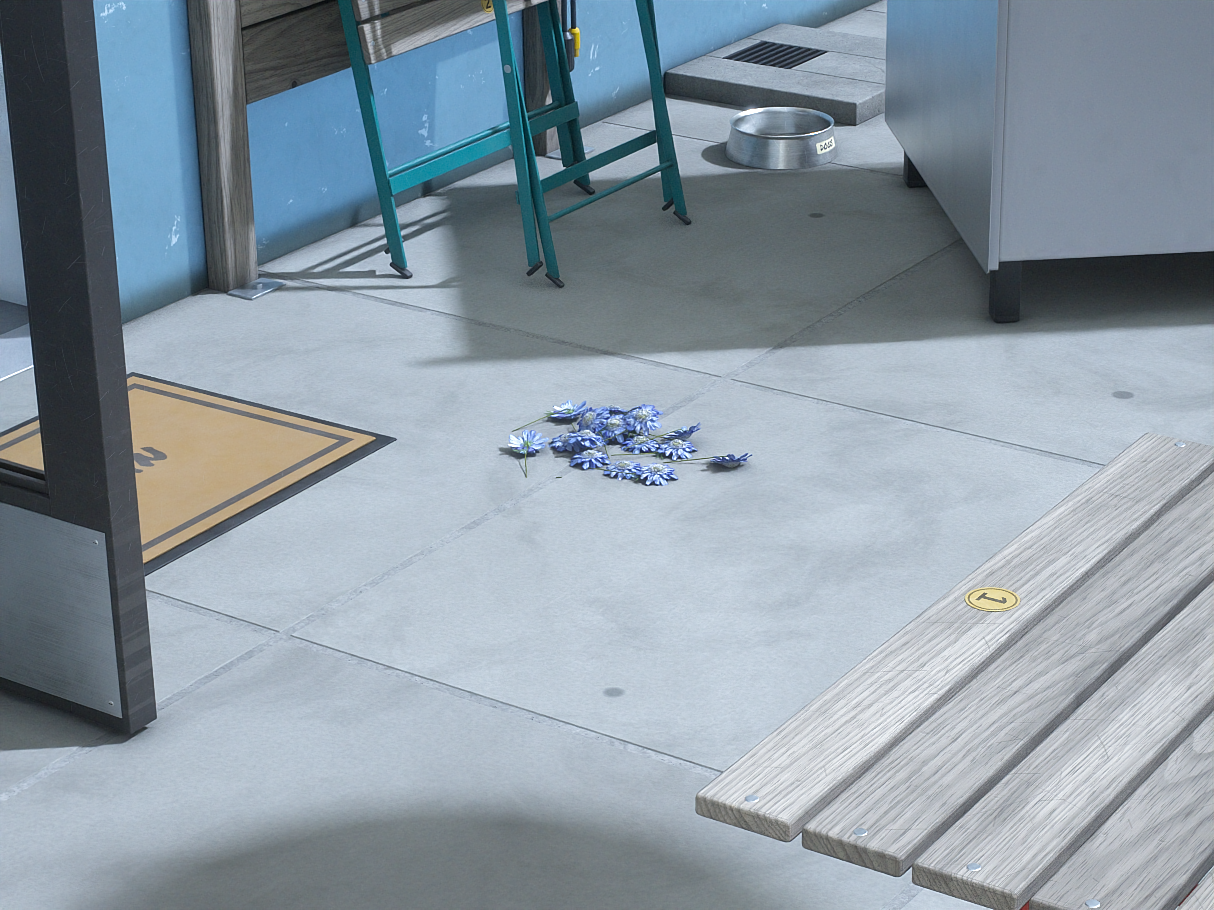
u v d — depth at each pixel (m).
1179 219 4.196
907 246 4.591
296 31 4.440
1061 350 4.155
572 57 4.994
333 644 3.325
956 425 3.901
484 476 3.769
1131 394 3.994
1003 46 4.066
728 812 1.546
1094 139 4.135
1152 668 1.681
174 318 4.342
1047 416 3.925
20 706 3.198
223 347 4.225
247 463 3.806
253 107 4.465
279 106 4.516
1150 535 1.852
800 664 3.259
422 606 3.414
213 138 4.348
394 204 4.462
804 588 3.441
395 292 4.432
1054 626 1.734
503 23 4.317
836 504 3.666
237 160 4.389
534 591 3.446
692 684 3.218
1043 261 4.513
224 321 4.326
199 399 4.019
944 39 4.383
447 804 2.981
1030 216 4.171
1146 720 1.623
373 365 4.147
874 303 4.350
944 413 3.941
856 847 1.505
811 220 4.720
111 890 2.837
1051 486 3.707
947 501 3.669
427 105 4.832
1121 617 1.744
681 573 3.485
